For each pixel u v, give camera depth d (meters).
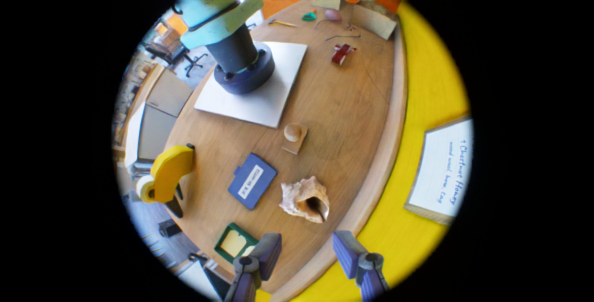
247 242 0.210
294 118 0.264
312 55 0.302
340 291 0.077
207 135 0.278
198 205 0.240
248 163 0.238
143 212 1.129
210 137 0.276
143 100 0.728
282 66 0.282
